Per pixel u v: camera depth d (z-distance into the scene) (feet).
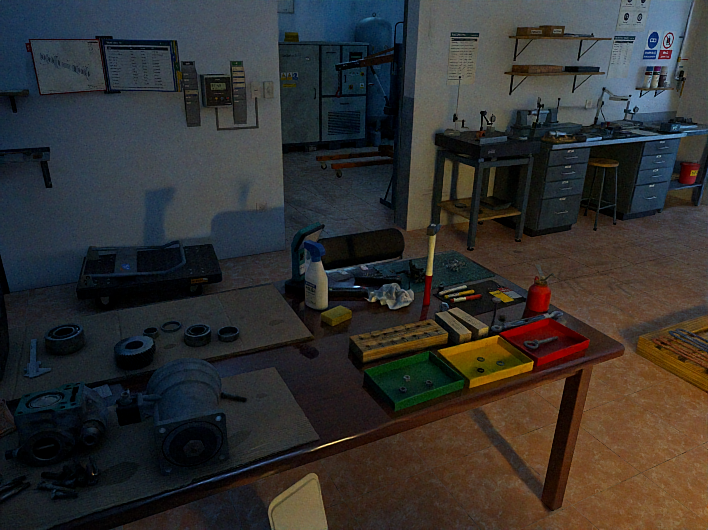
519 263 14.462
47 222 12.185
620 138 16.167
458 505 6.962
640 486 7.307
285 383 5.160
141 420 4.253
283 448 4.345
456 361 5.560
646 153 17.044
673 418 8.633
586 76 17.678
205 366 4.483
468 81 15.736
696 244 16.031
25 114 11.266
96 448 4.315
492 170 17.356
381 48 28.620
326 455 4.813
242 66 12.815
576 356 5.703
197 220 13.688
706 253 15.364
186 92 12.377
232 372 5.333
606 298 12.593
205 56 12.391
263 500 6.986
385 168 24.541
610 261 14.695
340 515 6.787
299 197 19.962
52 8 10.825
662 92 19.548
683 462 7.736
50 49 10.575
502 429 8.325
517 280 13.446
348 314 6.341
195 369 4.389
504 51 15.927
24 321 11.165
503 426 8.390
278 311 6.436
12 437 4.416
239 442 4.405
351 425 4.638
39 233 12.194
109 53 11.435
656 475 7.497
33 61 10.371
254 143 13.622
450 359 5.593
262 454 4.279
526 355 5.616
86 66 11.224
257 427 4.576
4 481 3.985
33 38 10.864
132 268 11.669
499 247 15.540
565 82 17.378
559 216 16.326
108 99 11.840
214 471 4.110
